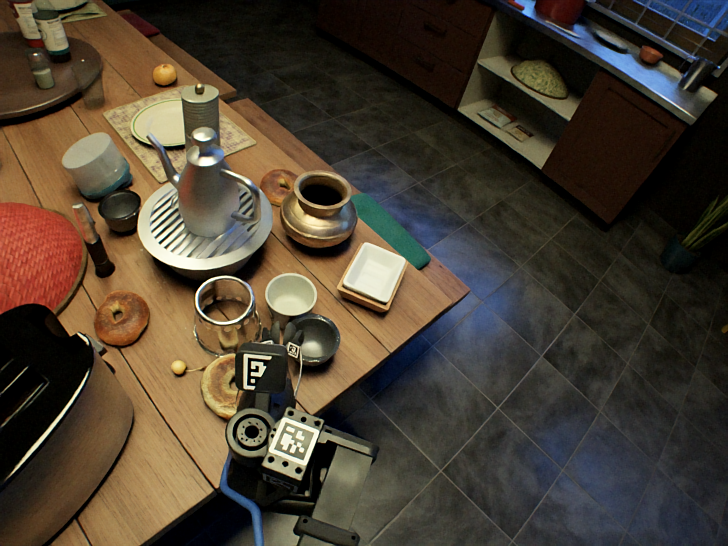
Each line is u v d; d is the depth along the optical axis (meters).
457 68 2.432
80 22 1.271
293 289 0.744
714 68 1.750
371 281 0.795
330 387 0.681
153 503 0.520
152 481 0.537
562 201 2.440
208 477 0.559
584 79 2.363
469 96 2.597
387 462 1.356
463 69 2.407
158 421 0.589
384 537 1.209
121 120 0.970
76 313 0.656
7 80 0.935
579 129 2.092
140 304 0.666
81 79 0.991
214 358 0.669
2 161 0.821
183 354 0.661
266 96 2.479
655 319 2.018
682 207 2.313
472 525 1.274
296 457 0.307
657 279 2.218
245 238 0.719
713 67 1.744
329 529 0.285
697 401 1.753
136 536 0.489
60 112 0.957
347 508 0.304
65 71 1.003
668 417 1.667
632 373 1.774
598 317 1.934
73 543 0.465
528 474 1.412
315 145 2.262
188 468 0.560
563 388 1.657
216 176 0.626
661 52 1.986
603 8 2.053
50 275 0.634
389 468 1.345
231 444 0.323
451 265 1.931
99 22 1.291
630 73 1.762
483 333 1.742
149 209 0.715
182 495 0.536
